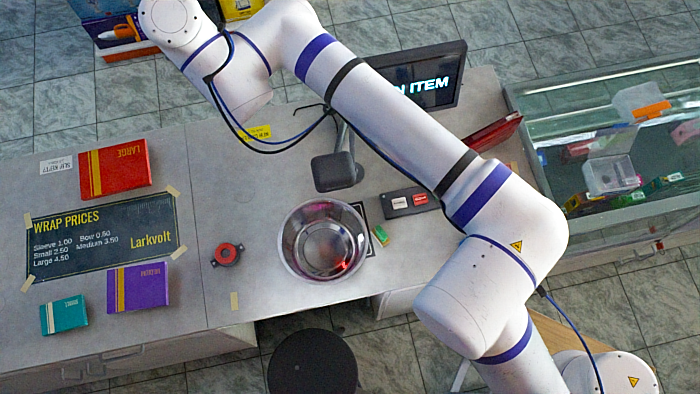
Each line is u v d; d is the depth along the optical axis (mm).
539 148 1966
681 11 2801
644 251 2117
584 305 2248
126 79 2693
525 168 1481
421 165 831
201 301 1360
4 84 2695
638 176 1580
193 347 1741
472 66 2689
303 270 1382
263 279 1378
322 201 1355
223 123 1546
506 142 1511
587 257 1910
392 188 1465
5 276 1390
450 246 1403
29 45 2781
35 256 1408
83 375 1827
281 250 1307
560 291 2271
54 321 1297
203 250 1408
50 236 1428
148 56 2742
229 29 2675
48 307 1310
